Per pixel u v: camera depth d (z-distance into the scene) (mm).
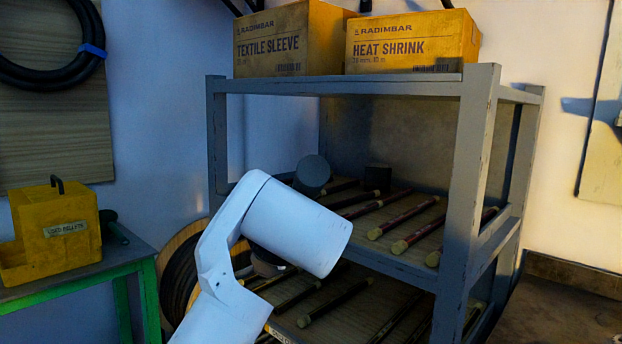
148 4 1193
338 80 577
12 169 969
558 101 782
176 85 1326
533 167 837
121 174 1226
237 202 309
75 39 1032
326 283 1004
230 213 304
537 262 840
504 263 859
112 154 1191
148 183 1307
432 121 968
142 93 1233
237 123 1577
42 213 806
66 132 1057
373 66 577
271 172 1523
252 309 280
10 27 912
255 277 1005
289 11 676
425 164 1000
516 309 702
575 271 787
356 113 1140
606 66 702
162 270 1278
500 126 849
